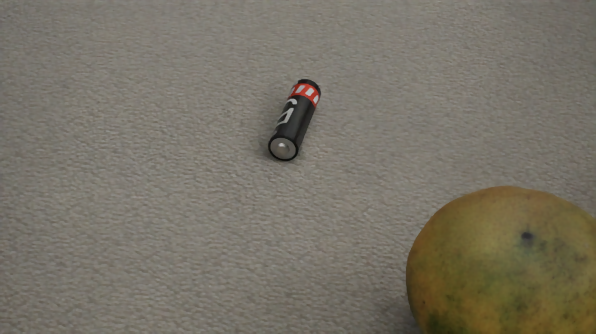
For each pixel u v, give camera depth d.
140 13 0.778
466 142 0.715
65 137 0.689
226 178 0.676
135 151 0.686
